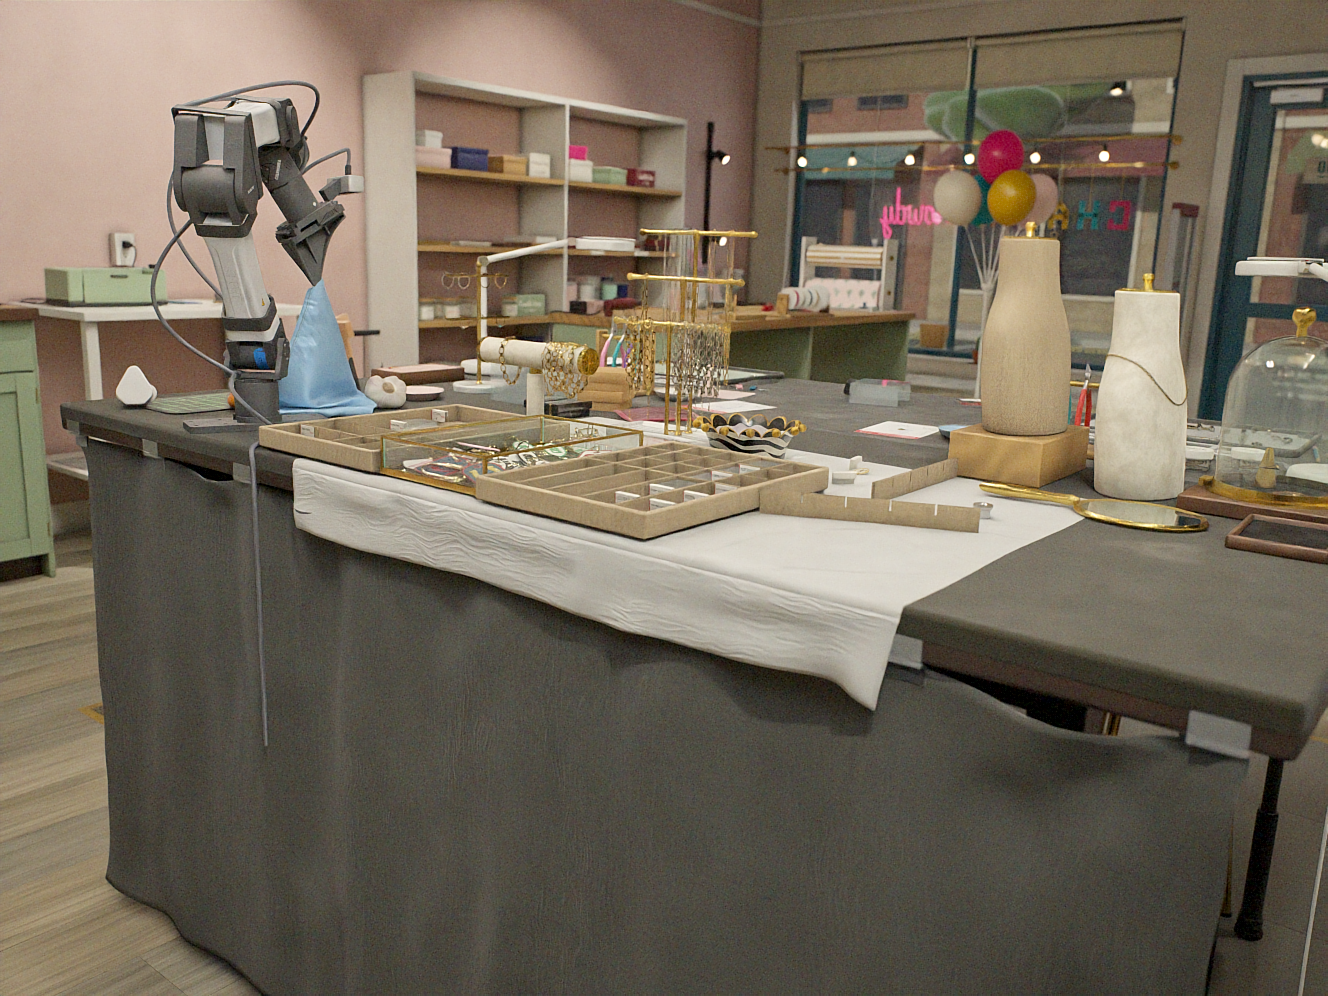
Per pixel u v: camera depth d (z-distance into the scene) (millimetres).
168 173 4529
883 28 6924
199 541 1670
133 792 1921
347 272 5263
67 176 4231
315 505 1428
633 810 1173
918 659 931
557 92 6126
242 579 1592
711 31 7073
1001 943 938
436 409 1734
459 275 2091
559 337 4299
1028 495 1341
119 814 1951
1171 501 1381
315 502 1428
